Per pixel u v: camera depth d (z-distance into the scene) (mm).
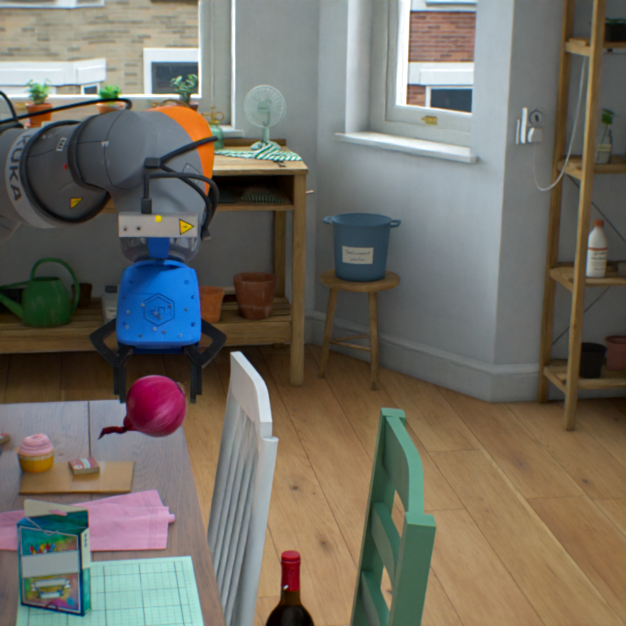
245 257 5404
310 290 5488
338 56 5153
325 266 5417
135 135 1607
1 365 5183
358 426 4601
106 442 2378
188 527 2042
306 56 5225
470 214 4798
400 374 5159
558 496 4048
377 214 5018
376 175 5113
